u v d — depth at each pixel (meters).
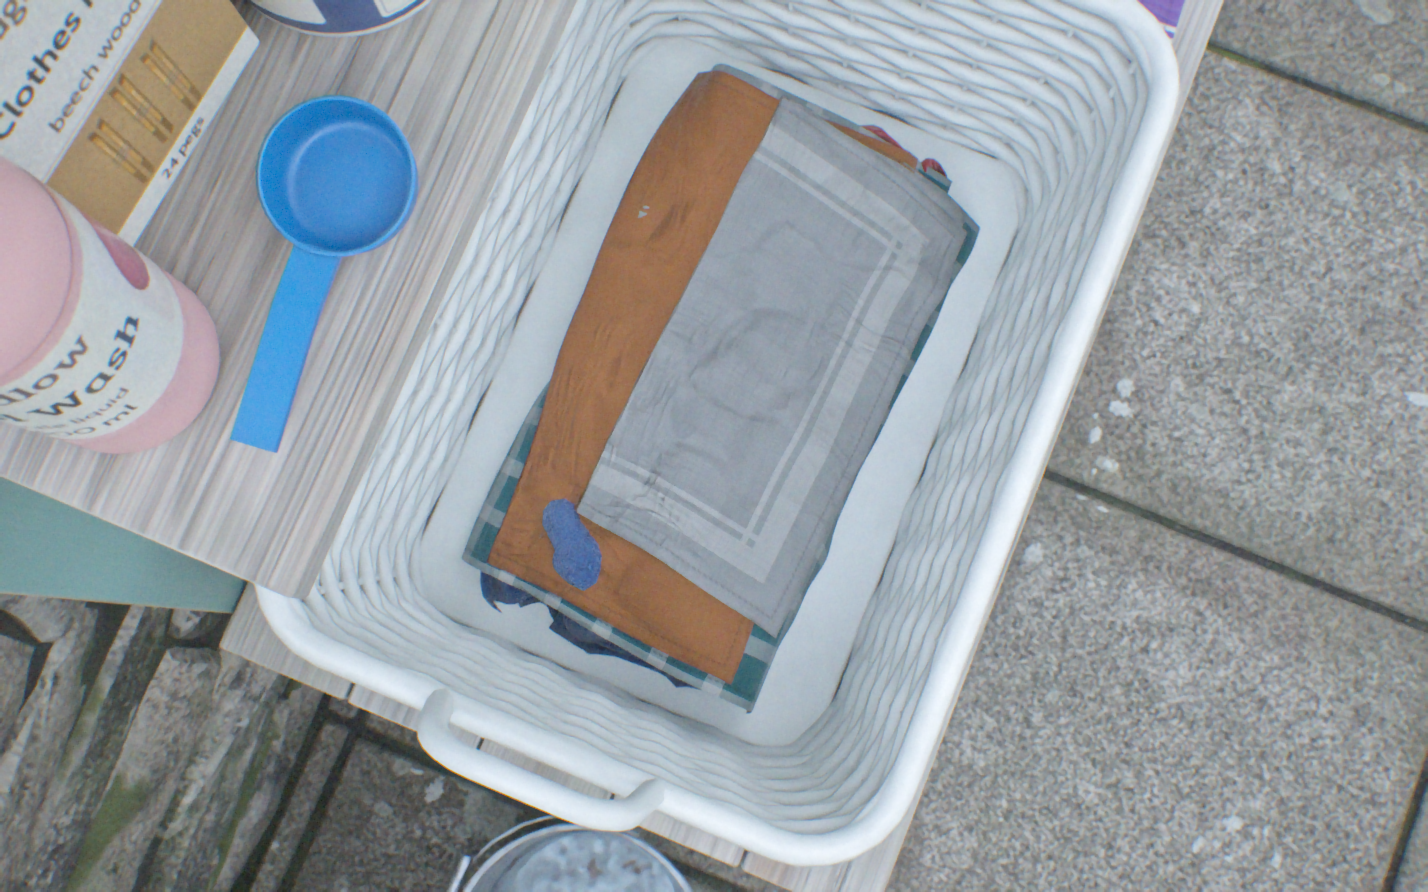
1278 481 1.755
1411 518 1.749
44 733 1.006
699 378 0.891
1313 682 1.719
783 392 0.893
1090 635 1.727
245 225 0.517
